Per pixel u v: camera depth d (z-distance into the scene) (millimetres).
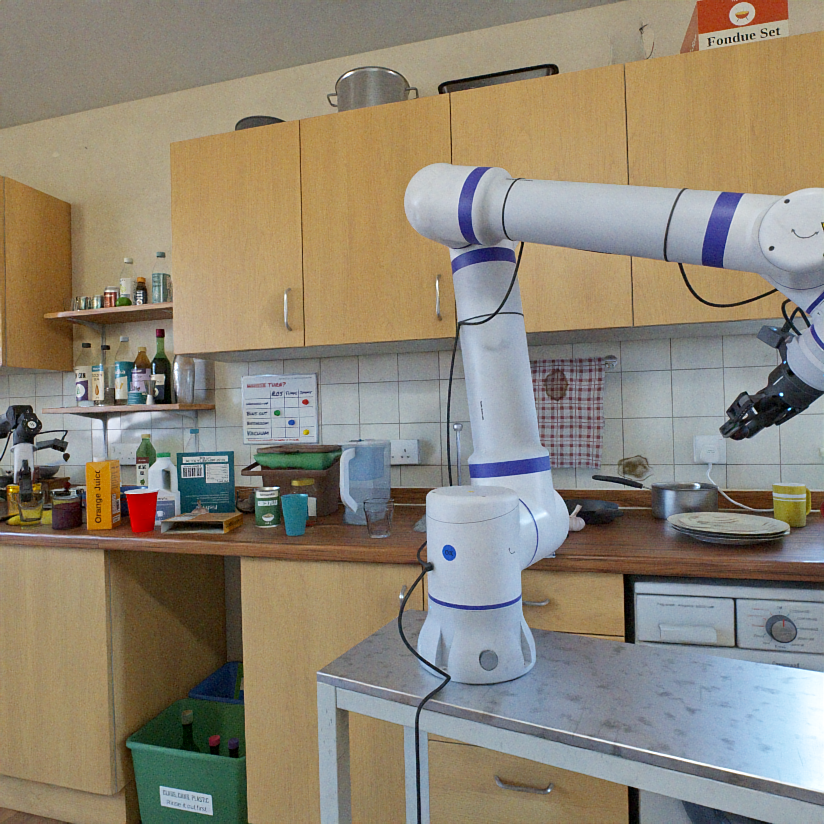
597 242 823
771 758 644
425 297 1628
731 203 707
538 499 1020
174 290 1849
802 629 1142
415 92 1966
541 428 1781
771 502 1667
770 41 1396
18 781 1729
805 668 1147
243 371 2139
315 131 1719
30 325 2158
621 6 1789
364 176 1677
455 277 1103
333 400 2043
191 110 2203
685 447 1738
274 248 1754
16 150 2435
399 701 829
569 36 1831
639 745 679
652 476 1763
